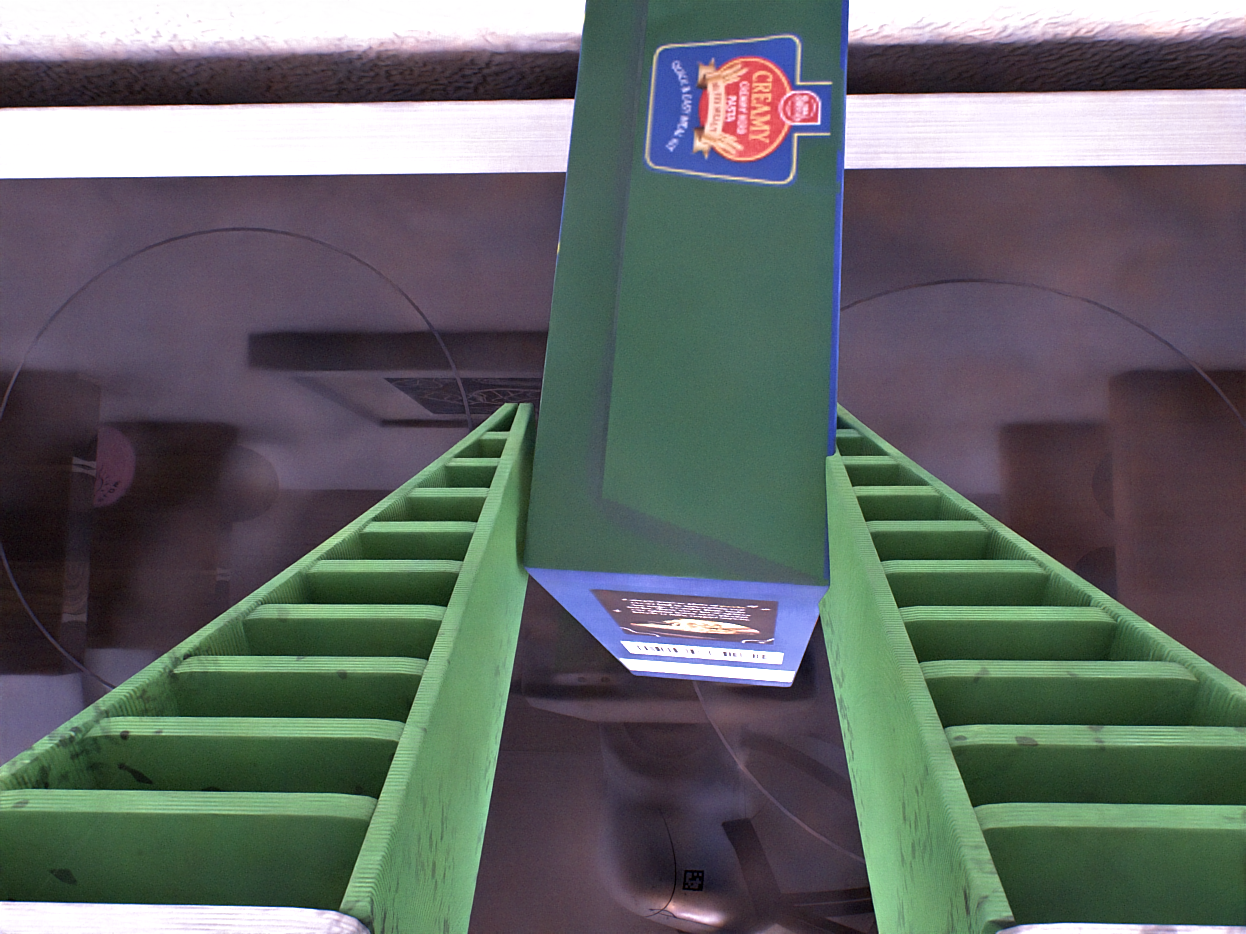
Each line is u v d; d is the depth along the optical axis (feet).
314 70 1.170
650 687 0.993
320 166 1.069
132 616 1.029
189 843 0.255
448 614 0.326
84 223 1.075
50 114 1.092
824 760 0.977
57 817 0.253
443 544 0.382
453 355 1.038
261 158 1.073
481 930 0.978
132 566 1.034
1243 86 1.184
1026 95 1.036
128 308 1.062
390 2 1.029
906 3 1.021
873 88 1.199
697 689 0.990
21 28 1.087
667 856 0.976
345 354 1.044
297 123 1.075
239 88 1.216
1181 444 0.988
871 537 0.372
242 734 0.277
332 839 0.252
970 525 0.372
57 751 0.274
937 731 0.268
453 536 0.380
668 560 0.424
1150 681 0.289
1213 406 0.990
